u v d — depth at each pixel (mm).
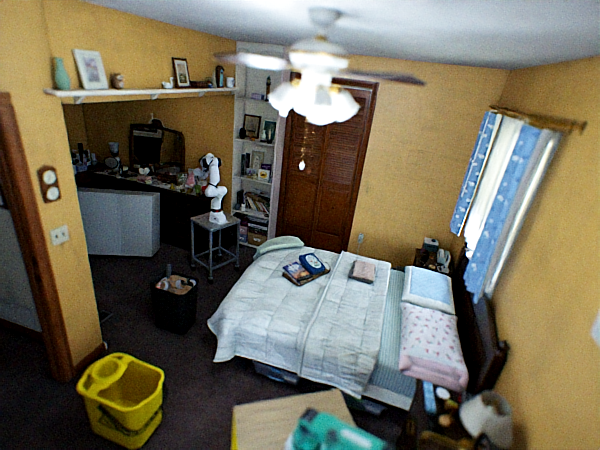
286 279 3075
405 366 2281
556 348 1536
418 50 2475
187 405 2509
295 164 4441
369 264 3314
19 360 2717
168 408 2472
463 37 1625
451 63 3352
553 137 2021
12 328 2965
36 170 2006
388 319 2755
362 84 3793
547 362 1580
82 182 4585
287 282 3037
